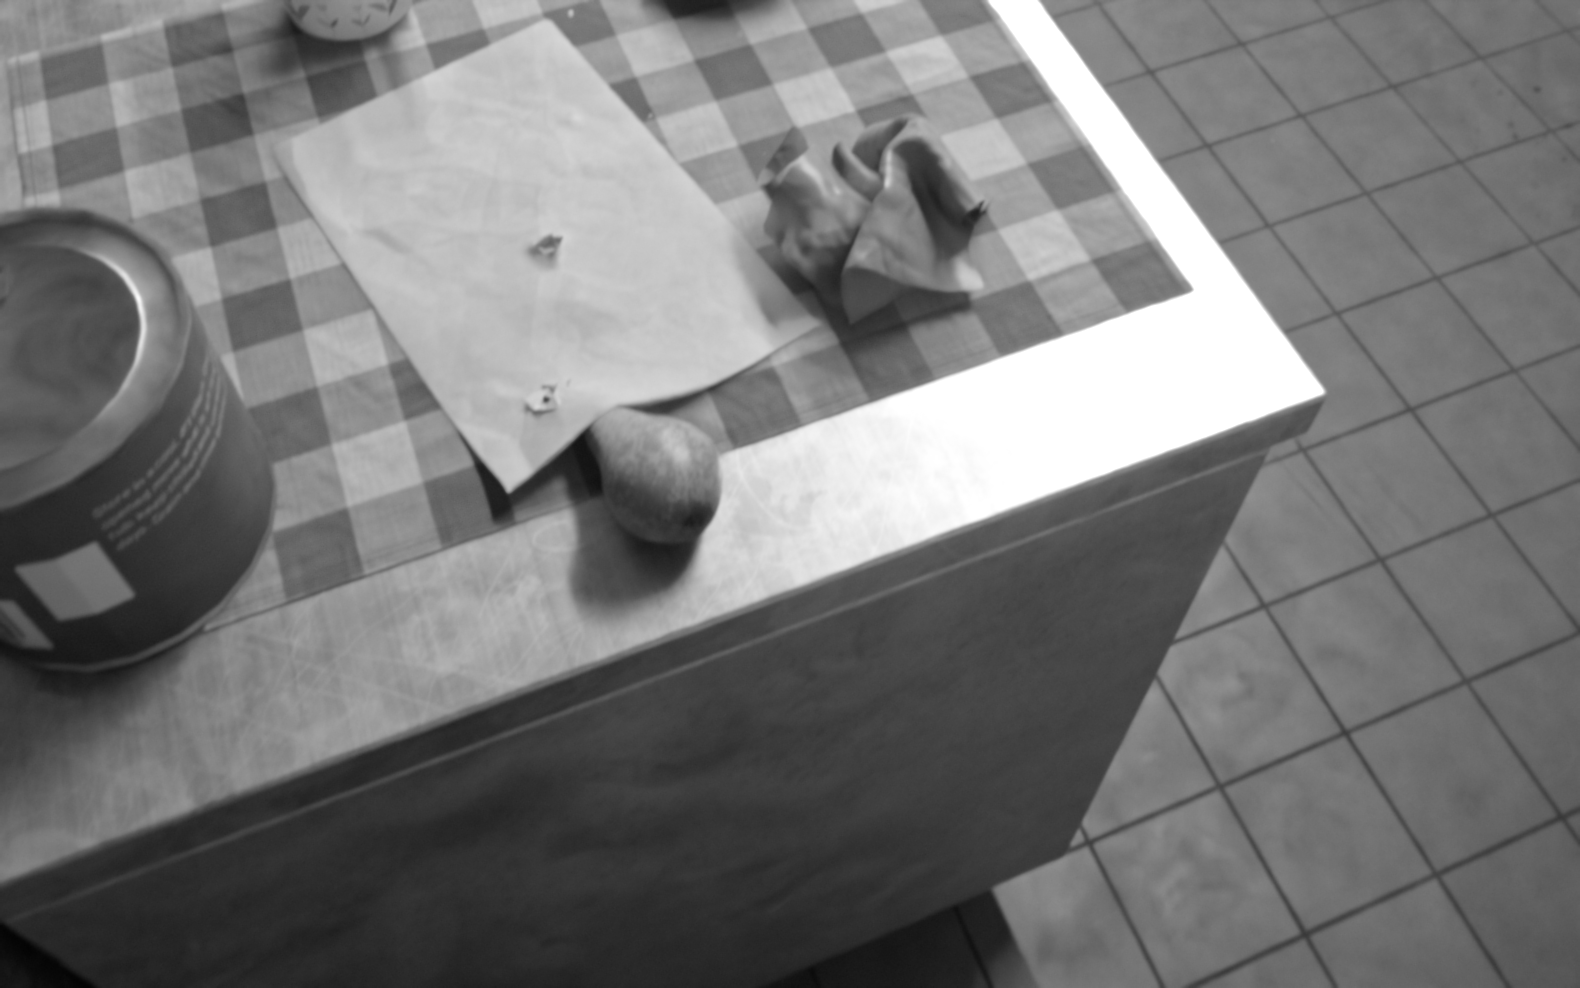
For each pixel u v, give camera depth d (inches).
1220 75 85.95
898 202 31.67
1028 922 58.34
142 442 24.60
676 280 33.36
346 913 32.69
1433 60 86.55
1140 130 83.42
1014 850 51.43
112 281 26.26
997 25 38.27
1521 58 86.60
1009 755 42.63
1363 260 77.81
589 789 32.58
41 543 24.43
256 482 28.92
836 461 30.66
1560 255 77.91
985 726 39.77
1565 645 65.04
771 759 35.48
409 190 35.01
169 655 28.24
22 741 27.26
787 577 29.11
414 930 35.10
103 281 26.26
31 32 38.46
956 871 50.58
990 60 37.51
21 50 38.06
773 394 31.58
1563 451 70.86
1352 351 74.38
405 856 31.52
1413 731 62.79
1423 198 80.30
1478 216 79.53
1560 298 76.25
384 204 34.75
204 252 34.00
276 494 30.13
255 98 36.90
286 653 28.24
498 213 34.57
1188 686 64.04
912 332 32.52
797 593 29.01
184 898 28.95
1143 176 35.24
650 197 34.82
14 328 25.67
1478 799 61.08
